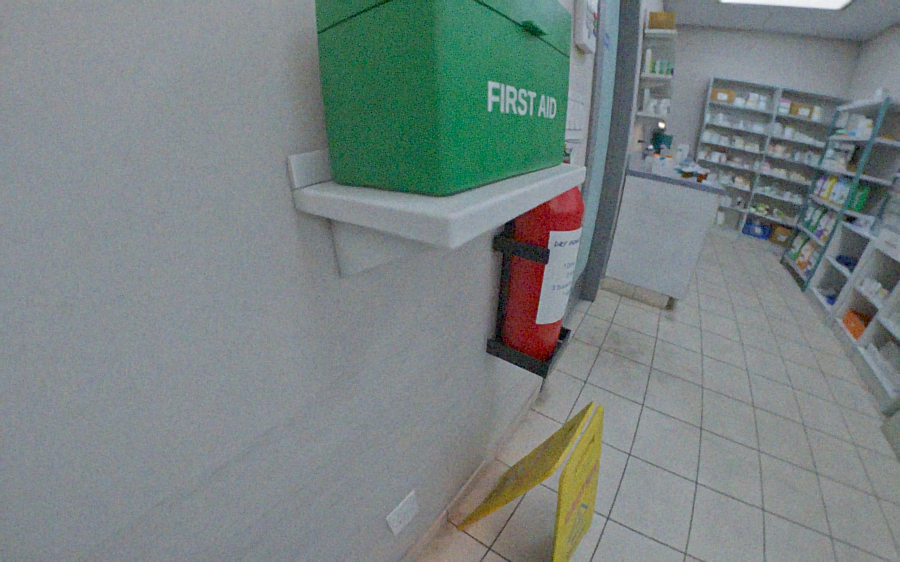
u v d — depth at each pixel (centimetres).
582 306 195.1
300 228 22.6
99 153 10.5
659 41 131.1
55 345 10.6
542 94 20.3
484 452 93.0
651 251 179.8
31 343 9.6
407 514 57.9
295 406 27.2
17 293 8.7
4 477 8.5
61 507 11.0
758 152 255.7
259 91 16.3
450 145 14.2
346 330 30.0
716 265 249.2
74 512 11.7
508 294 54.5
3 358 8.5
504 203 16.3
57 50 7.3
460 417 63.6
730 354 143.5
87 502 12.5
